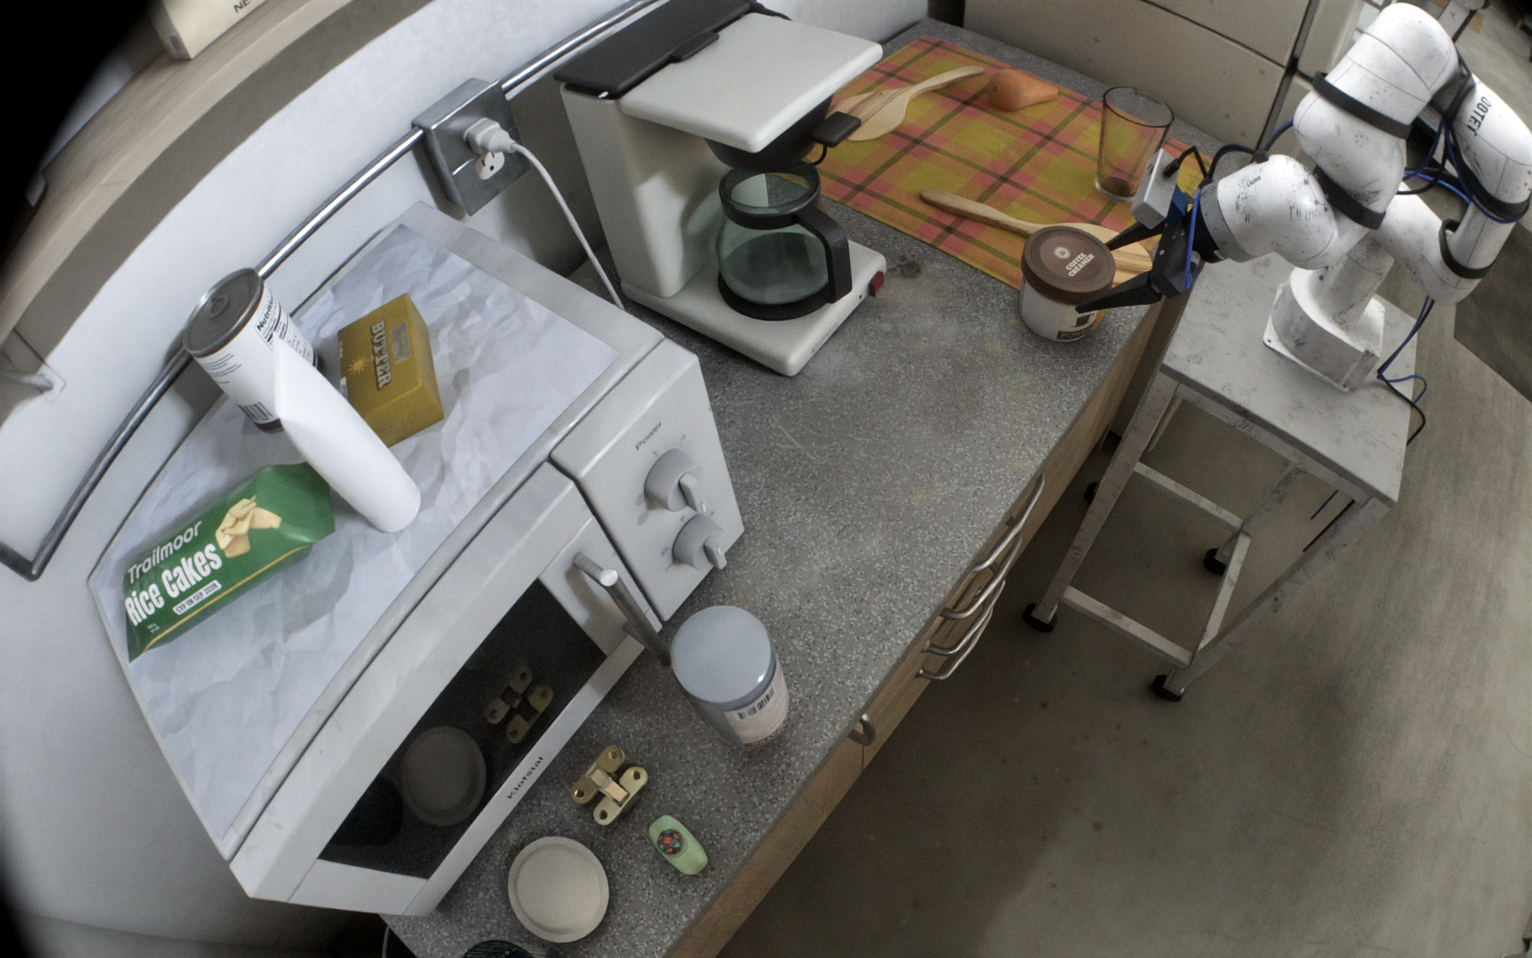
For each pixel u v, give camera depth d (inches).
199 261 19.22
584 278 35.29
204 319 16.42
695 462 21.60
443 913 24.35
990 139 38.64
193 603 15.85
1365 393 33.26
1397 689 61.75
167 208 16.79
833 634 28.14
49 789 20.75
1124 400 66.72
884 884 58.04
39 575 17.38
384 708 16.60
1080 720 62.46
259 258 21.54
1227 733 61.34
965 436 31.11
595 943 24.07
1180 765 60.55
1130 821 59.03
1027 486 30.70
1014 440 31.00
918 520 29.75
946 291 34.13
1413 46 15.61
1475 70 117.63
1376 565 66.72
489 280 21.43
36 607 18.17
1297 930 54.18
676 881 24.92
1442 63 15.51
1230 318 34.97
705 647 19.94
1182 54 37.06
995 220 35.33
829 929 56.78
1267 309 35.28
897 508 29.96
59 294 14.39
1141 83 40.81
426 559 17.86
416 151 24.81
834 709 27.10
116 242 15.59
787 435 31.34
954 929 56.45
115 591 17.89
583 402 19.46
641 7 27.80
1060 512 69.71
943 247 35.18
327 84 19.42
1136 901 56.46
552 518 18.68
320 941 46.89
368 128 22.22
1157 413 36.84
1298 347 33.22
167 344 19.75
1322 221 21.22
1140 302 27.02
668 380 19.72
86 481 18.27
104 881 25.26
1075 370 32.31
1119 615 57.36
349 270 22.28
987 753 61.75
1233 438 72.48
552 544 19.28
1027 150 38.25
